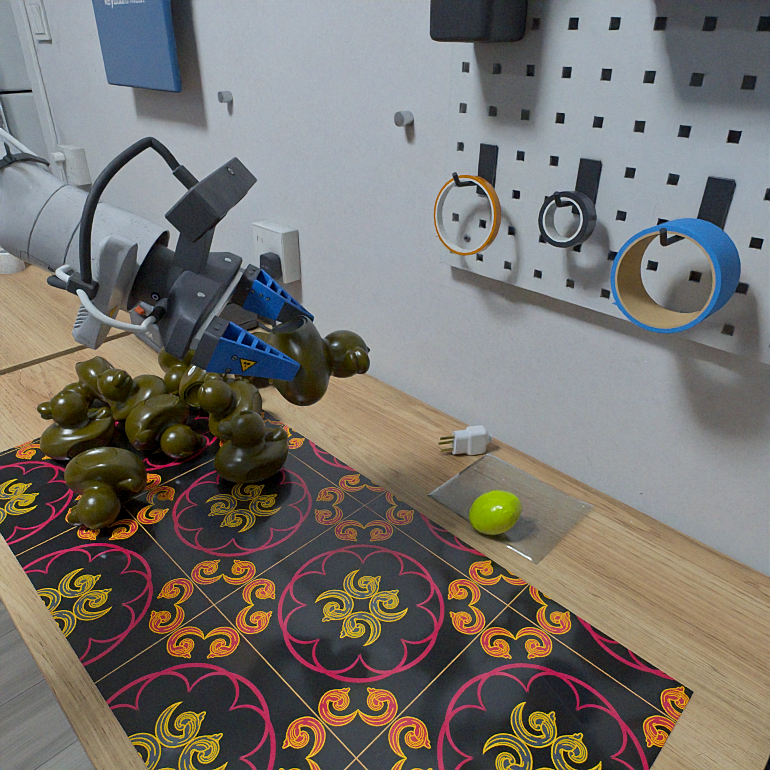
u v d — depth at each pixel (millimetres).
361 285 912
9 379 925
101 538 634
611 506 688
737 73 467
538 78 582
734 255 475
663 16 489
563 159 593
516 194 668
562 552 625
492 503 622
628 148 546
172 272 467
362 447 782
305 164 905
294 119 886
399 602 567
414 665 510
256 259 1033
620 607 565
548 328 701
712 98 485
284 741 453
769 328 516
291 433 806
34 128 2311
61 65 1398
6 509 671
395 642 529
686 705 482
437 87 692
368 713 473
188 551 620
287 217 983
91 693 485
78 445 732
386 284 871
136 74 1054
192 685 492
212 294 460
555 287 651
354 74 774
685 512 658
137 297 477
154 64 1000
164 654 516
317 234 944
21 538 633
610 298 610
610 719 470
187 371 831
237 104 972
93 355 997
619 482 706
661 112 516
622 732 462
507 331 745
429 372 873
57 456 730
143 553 617
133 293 472
